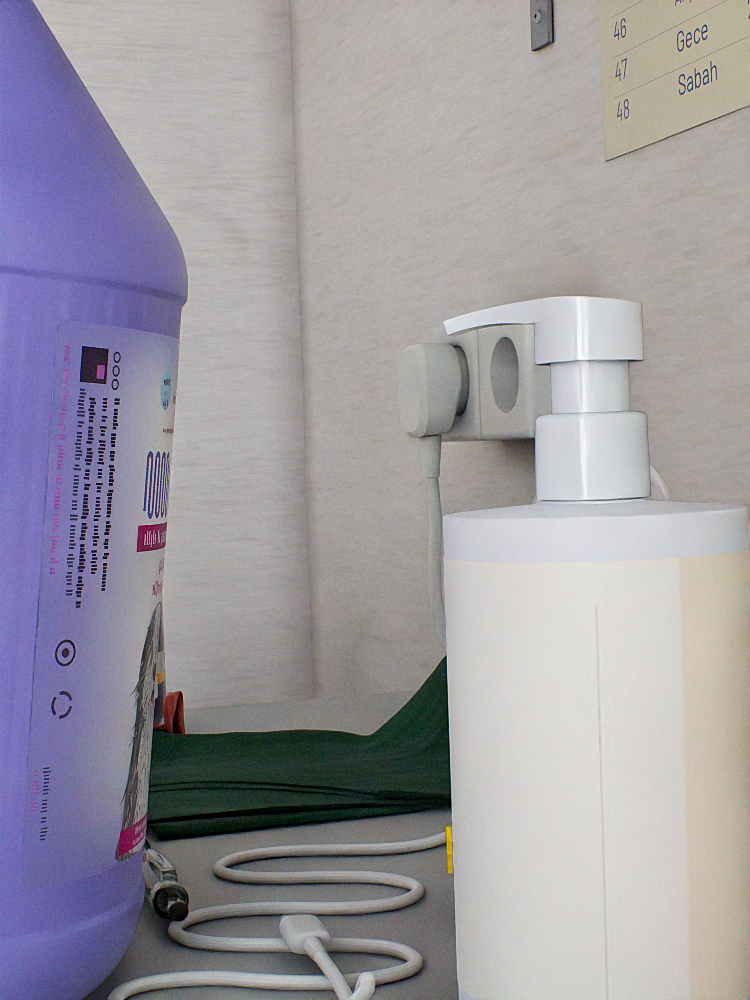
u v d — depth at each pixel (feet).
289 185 4.500
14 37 1.471
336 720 3.153
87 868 1.464
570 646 1.336
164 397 1.527
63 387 1.397
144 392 1.483
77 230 1.395
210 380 4.444
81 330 1.406
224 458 4.459
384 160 3.856
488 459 3.373
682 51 2.591
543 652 1.344
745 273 2.461
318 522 4.439
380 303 3.922
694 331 2.604
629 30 2.745
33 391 1.379
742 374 2.481
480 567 1.378
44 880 1.423
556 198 3.034
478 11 3.322
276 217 4.491
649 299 2.732
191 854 2.130
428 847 2.110
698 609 1.347
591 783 1.336
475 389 3.061
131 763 1.519
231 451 4.465
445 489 3.594
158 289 1.483
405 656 3.867
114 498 1.454
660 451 2.720
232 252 4.455
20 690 1.392
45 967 1.429
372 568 4.054
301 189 4.454
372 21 3.891
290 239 4.504
